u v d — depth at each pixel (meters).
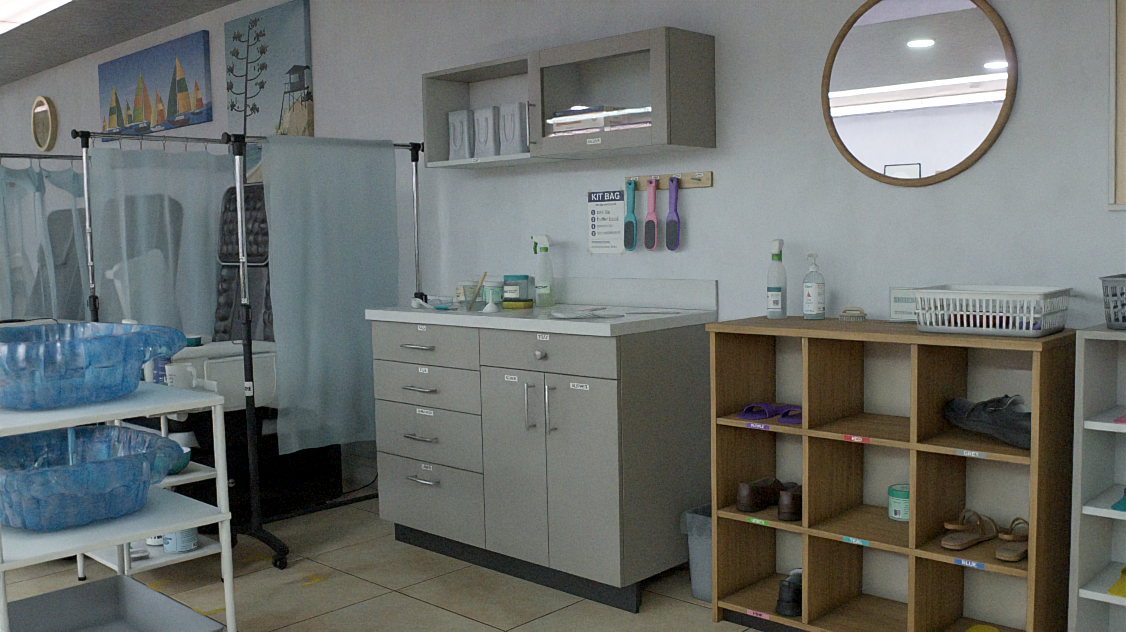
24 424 2.102
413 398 3.695
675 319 3.215
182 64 5.698
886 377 2.963
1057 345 2.407
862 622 2.833
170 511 2.463
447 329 3.535
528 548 3.339
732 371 3.044
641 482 3.125
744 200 3.281
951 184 2.814
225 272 4.534
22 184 5.491
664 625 3.038
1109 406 2.488
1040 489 2.386
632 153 3.506
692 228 3.430
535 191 3.921
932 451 2.545
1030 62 2.642
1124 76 2.483
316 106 4.885
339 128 4.768
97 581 2.839
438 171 4.304
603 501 3.096
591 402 3.098
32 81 7.377
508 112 3.771
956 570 2.801
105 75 6.410
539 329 3.190
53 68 7.086
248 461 4.129
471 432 3.489
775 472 3.243
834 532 2.761
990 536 2.652
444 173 4.278
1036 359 2.351
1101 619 2.528
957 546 2.567
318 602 3.291
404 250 4.501
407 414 3.726
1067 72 2.581
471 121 3.958
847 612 2.911
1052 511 2.459
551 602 3.251
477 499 3.495
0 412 2.259
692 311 3.361
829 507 2.893
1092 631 2.475
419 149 4.198
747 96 3.243
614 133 3.293
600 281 3.707
